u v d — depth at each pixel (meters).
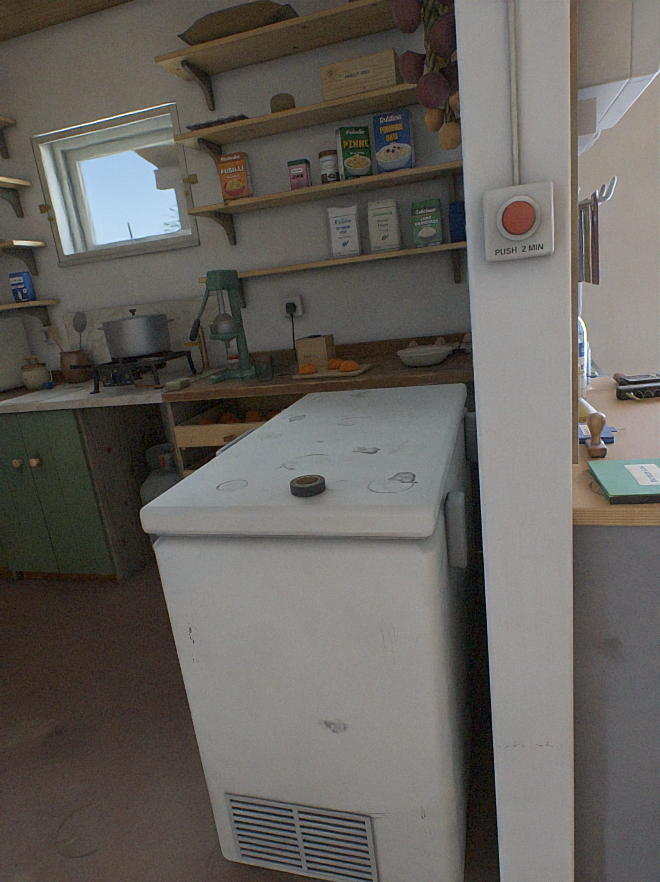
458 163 2.051
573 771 0.887
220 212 2.444
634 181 2.096
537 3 0.613
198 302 2.688
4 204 2.847
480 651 1.854
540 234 0.650
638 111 2.032
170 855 1.299
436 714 0.976
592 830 0.973
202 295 2.698
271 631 1.019
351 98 2.084
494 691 0.878
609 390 1.458
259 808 1.153
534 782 0.906
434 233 2.212
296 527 0.941
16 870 1.309
